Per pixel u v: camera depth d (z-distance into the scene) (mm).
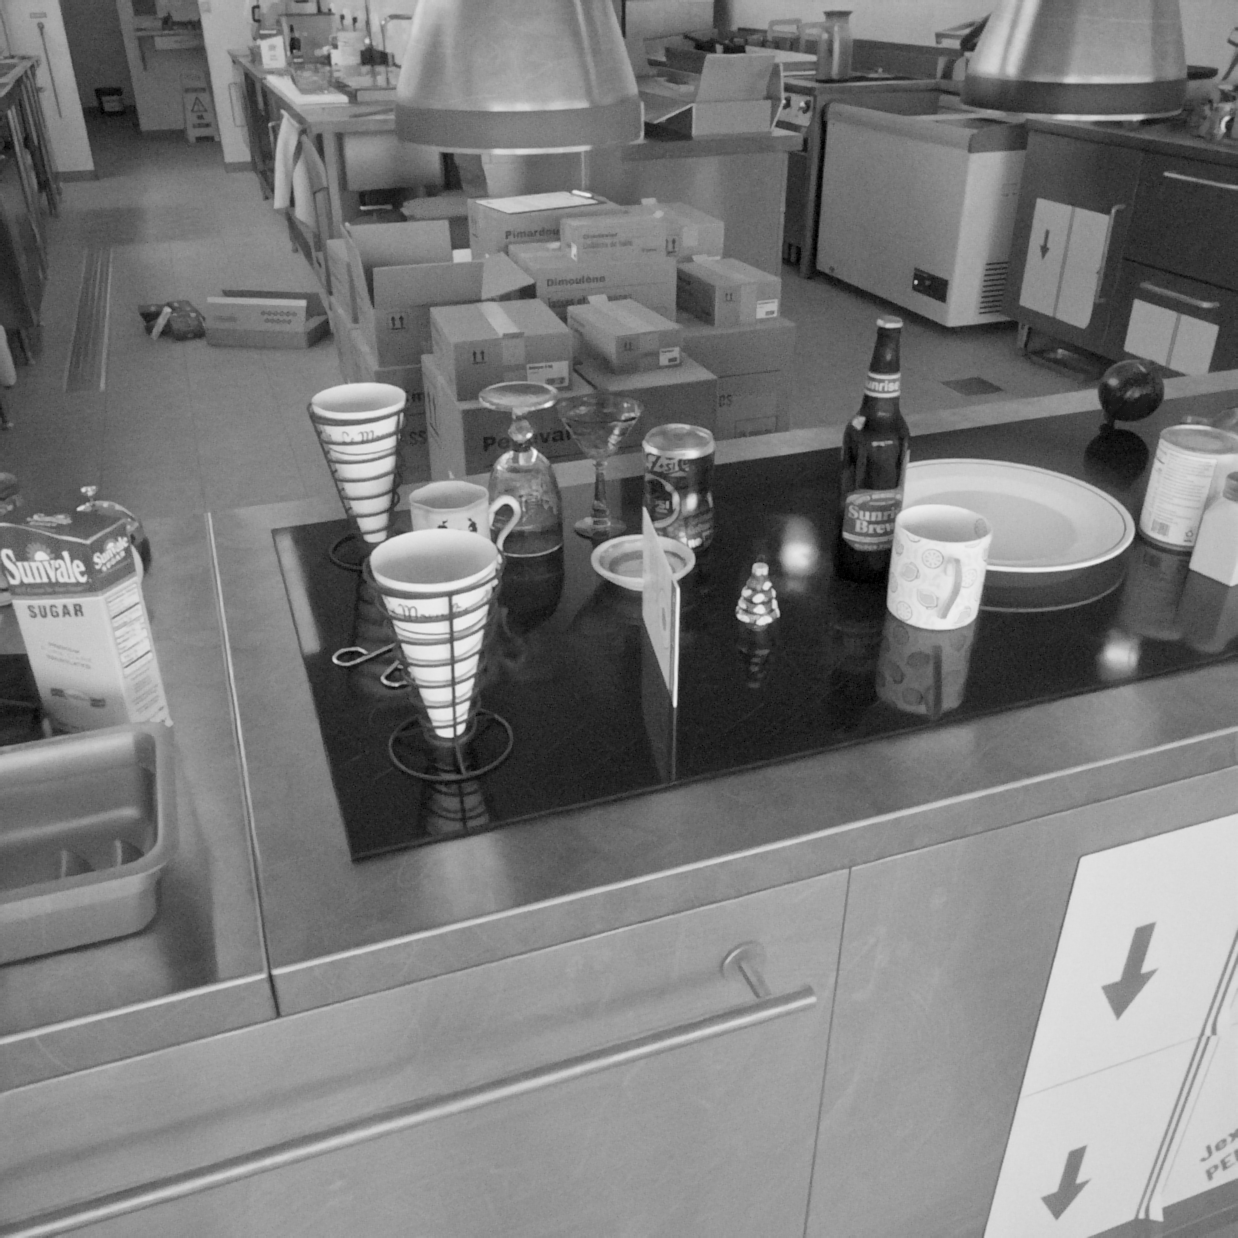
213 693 935
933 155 4792
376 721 890
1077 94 896
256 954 688
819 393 4355
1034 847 868
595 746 860
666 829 785
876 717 890
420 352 2877
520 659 968
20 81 6151
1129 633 998
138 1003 657
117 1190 657
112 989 665
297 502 1267
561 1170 858
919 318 5256
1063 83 897
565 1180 866
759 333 3160
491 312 2634
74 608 813
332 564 1124
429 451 2922
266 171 7848
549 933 739
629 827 787
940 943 885
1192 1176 1229
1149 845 915
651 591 969
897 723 883
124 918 686
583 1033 795
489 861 758
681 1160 904
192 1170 667
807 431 1446
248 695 932
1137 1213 1226
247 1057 701
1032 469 1264
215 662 977
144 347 4946
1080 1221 1189
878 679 937
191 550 1165
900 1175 1027
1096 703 913
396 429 1065
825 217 5677
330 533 1185
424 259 3127
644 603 1013
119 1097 682
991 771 838
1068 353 4658
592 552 1143
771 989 842
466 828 780
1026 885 887
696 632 1005
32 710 857
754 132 3977
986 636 995
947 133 4673
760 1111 909
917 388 4397
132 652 837
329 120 4376
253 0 8287
